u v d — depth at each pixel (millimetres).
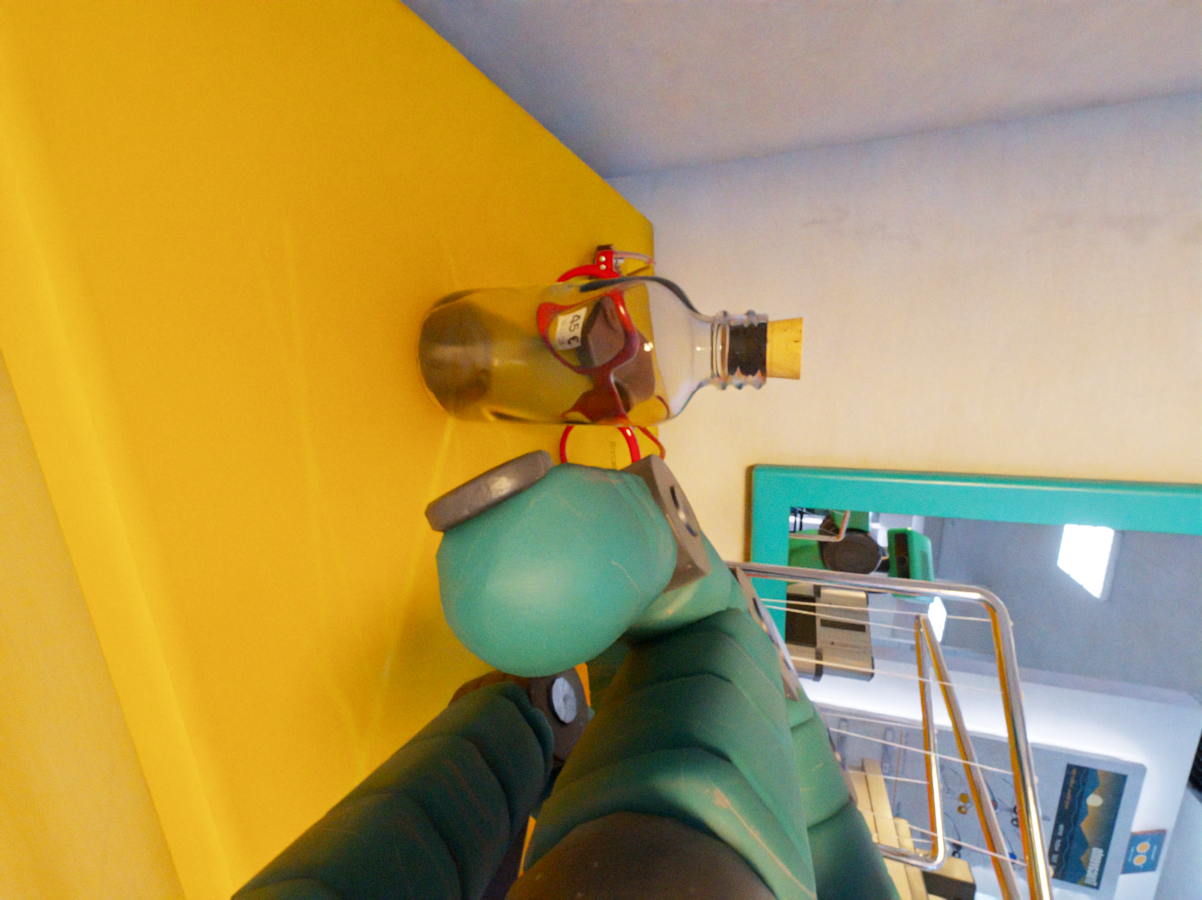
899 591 167
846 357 343
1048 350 306
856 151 313
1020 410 319
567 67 214
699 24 188
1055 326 302
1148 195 275
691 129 283
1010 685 148
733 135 294
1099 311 294
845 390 349
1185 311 282
